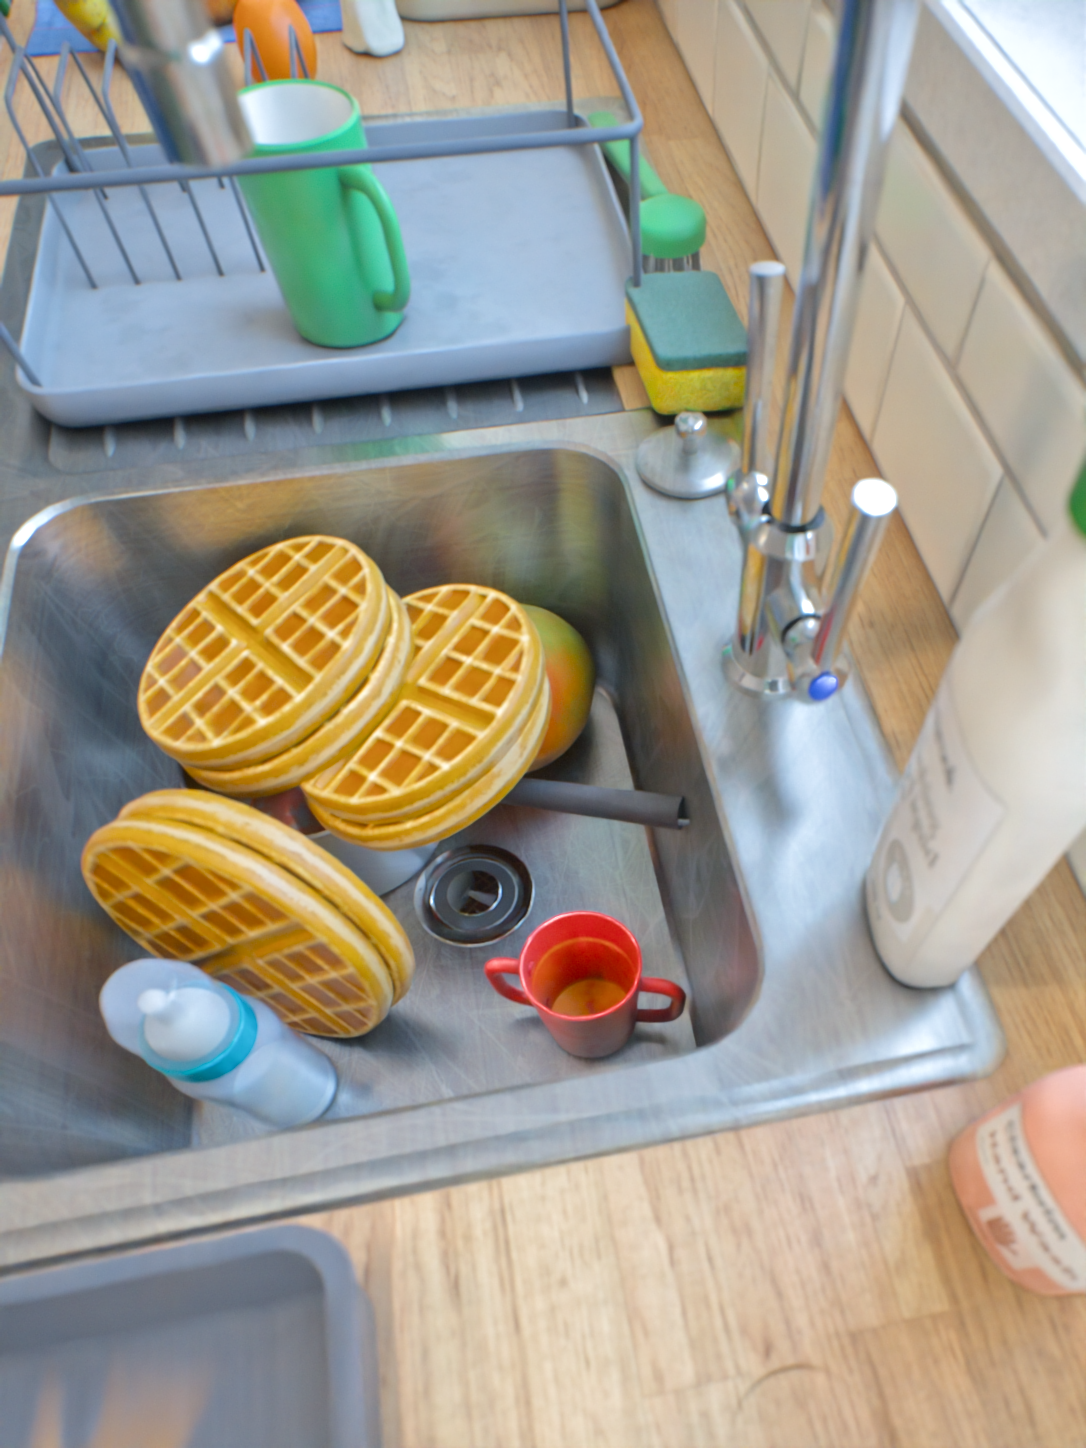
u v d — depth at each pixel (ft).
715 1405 0.909
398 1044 1.672
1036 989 1.123
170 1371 0.906
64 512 1.493
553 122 1.996
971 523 1.276
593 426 1.593
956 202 1.172
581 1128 1.023
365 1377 0.835
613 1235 0.982
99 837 1.228
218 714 1.421
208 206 1.894
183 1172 0.997
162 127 0.636
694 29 2.095
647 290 1.579
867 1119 1.045
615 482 1.581
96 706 1.581
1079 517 0.563
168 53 0.600
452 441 1.569
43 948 1.296
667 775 1.595
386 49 2.222
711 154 2.048
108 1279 0.768
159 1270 0.772
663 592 1.413
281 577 1.535
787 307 1.781
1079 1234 0.757
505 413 1.640
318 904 1.262
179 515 1.555
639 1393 0.913
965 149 1.088
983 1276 0.969
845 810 1.231
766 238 1.893
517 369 1.644
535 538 1.742
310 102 1.491
